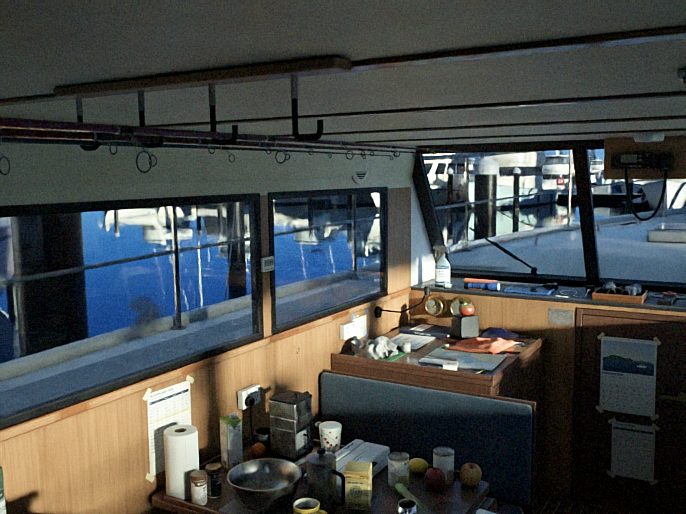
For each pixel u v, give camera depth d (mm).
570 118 2053
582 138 3345
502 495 2888
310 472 2180
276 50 864
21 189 1911
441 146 3892
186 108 1596
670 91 1375
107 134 1024
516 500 2860
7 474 1920
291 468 2351
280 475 2373
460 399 2938
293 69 931
